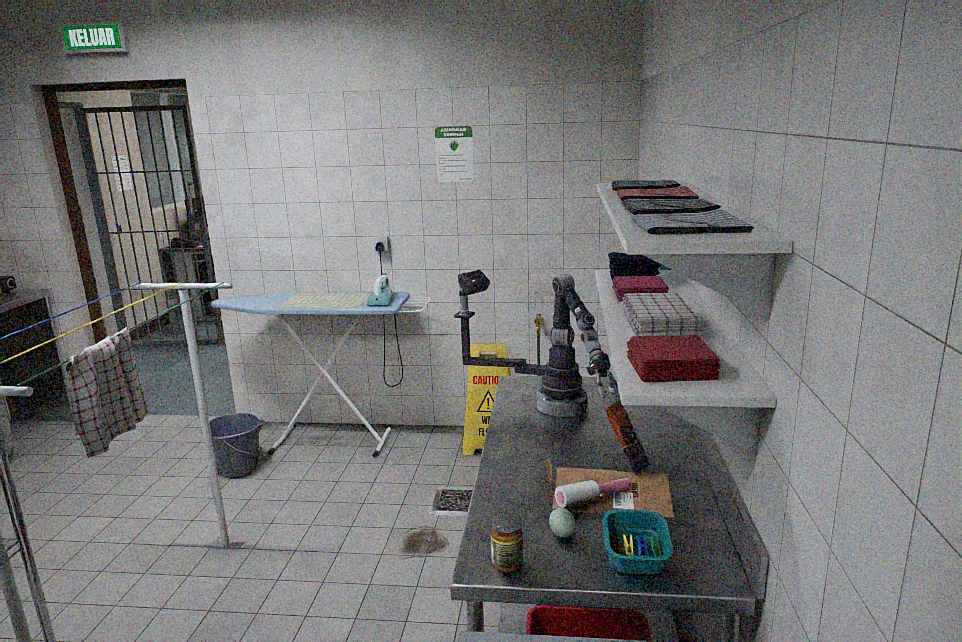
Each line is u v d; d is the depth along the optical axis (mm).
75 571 2936
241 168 3869
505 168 3708
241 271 4056
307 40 3623
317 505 3381
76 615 2670
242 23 3633
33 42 3786
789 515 1212
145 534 3186
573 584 1414
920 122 772
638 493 1735
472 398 3816
